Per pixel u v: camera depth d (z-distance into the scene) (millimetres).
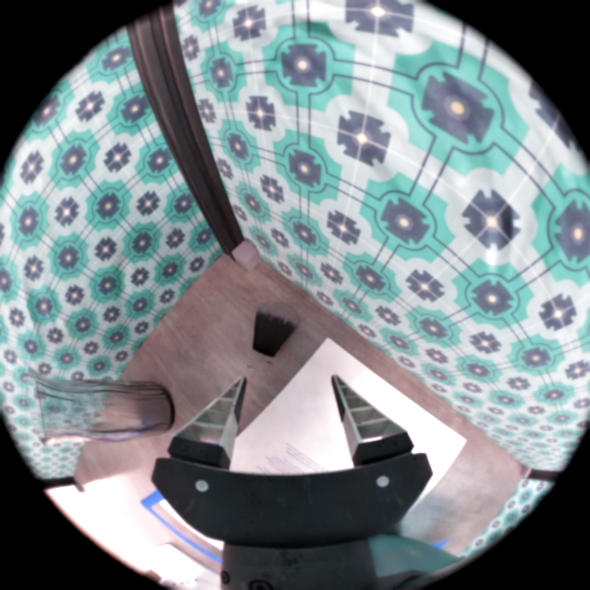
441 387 188
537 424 56
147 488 150
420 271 103
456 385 157
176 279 251
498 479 107
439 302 107
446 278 91
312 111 67
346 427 111
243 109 85
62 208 68
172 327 261
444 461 167
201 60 52
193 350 249
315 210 130
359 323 228
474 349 105
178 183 166
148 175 131
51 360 94
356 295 183
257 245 266
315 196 119
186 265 253
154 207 160
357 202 100
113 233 133
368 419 119
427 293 111
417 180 65
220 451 80
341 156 81
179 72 59
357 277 159
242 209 207
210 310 270
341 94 52
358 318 219
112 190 107
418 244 91
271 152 108
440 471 160
